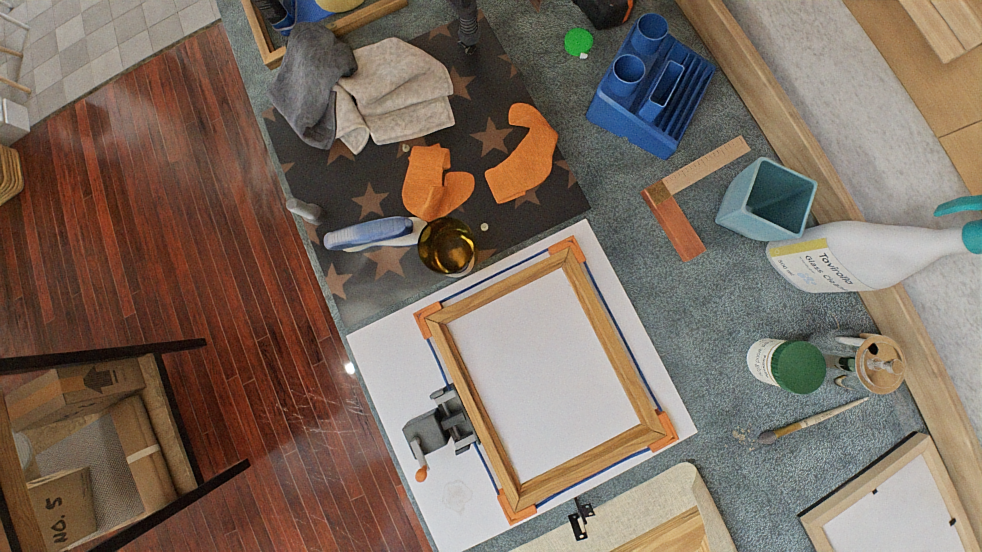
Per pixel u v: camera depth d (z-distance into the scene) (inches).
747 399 17.30
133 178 57.41
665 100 17.04
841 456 16.66
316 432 50.29
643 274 18.42
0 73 62.51
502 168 19.21
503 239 18.90
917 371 16.15
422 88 19.51
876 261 13.03
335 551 47.77
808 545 16.11
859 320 17.61
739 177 16.87
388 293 18.74
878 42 12.95
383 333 18.25
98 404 38.93
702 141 19.39
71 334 53.83
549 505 16.73
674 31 20.41
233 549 48.18
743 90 19.21
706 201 18.85
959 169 12.15
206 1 62.16
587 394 17.43
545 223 18.95
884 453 16.51
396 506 48.42
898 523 15.60
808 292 17.94
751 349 17.37
